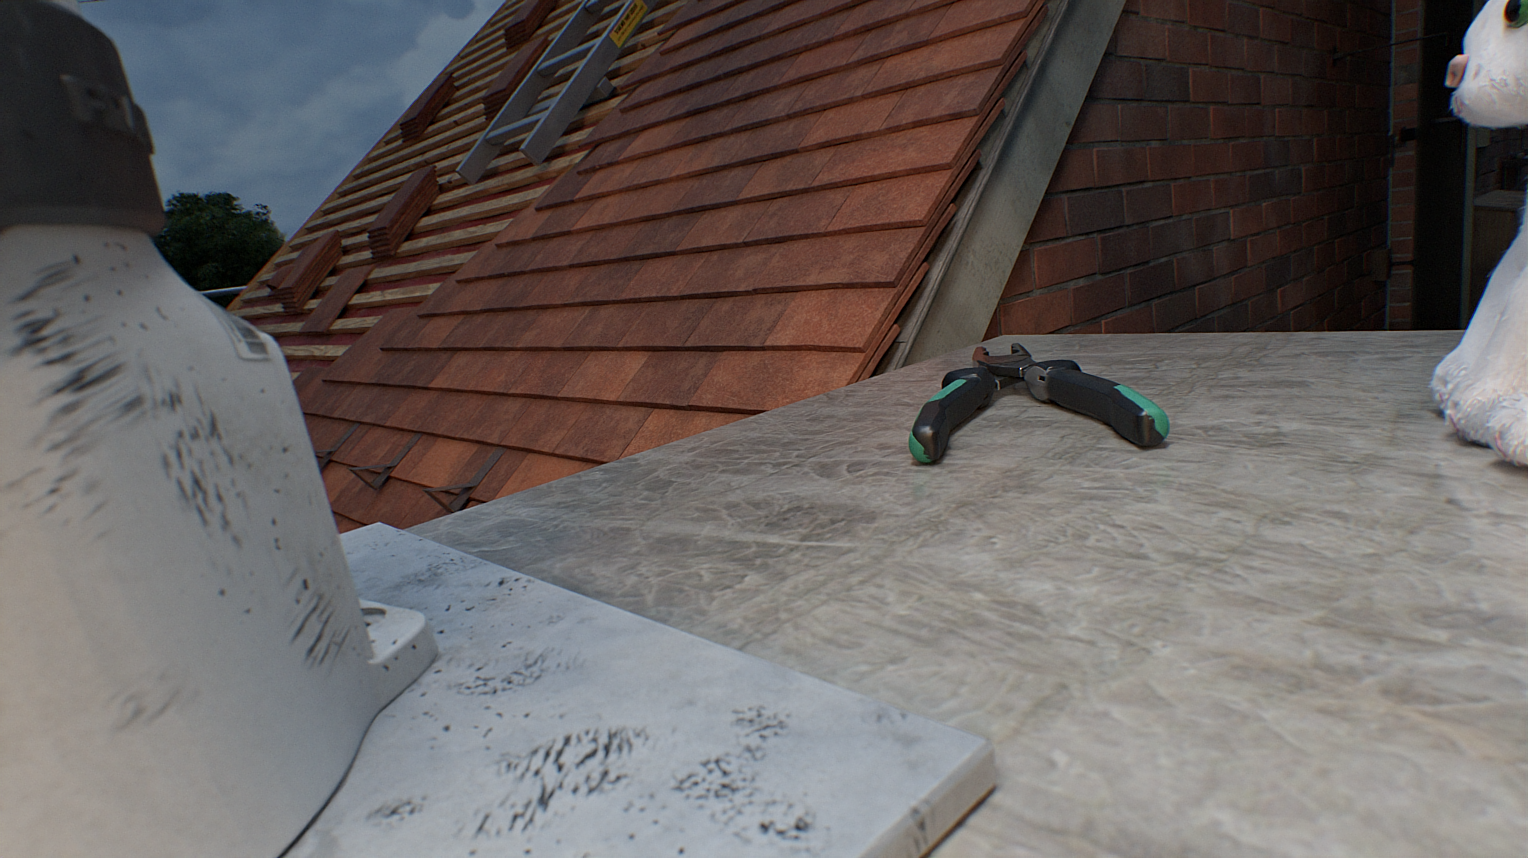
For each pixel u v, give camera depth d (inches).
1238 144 77.70
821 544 11.09
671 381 48.91
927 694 7.28
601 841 5.39
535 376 59.59
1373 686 6.56
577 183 76.65
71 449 5.04
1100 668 7.32
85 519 5.04
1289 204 88.79
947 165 44.91
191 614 5.57
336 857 5.56
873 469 14.15
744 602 9.63
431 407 67.82
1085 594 8.72
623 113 80.36
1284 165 87.26
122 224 5.64
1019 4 49.43
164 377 5.80
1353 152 105.03
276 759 5.86
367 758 6.69
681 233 58.74
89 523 5.06
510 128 92.01
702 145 65.43
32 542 4.78
